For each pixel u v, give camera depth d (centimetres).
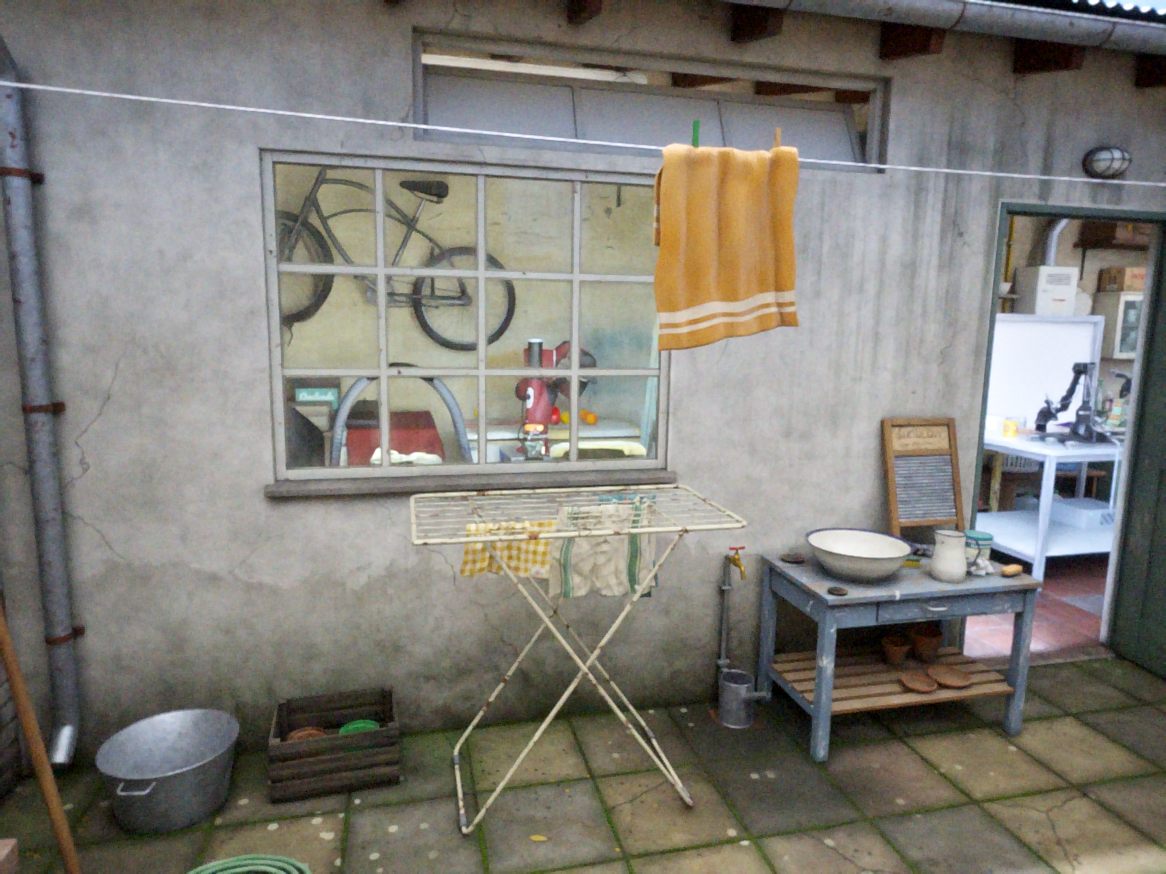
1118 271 591.5
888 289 302.1
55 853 216.1
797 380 298.6
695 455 293.1
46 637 240.3
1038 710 306.4
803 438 303.2
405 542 271.3
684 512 295.6
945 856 220.7
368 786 247.8
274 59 238.1
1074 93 308.8
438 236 482.4
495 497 256.1
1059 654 358.4
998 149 304.3
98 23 225.6
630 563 247.7
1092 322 543.7
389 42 245.2
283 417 256.9
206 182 238.8
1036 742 282.6
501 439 437.1
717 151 150.1
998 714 302.7
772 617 302.7
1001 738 284.9
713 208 150.9
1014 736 286.5
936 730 289.8
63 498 242.8
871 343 304.0
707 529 221.7
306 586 265.3
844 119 311.5
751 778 257.1
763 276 156.8
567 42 259.5
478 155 257.1
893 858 219.5
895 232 299.0
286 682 268.7
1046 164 310.7
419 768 259.9
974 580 276.7
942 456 314.3
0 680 238.8
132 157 233.0
